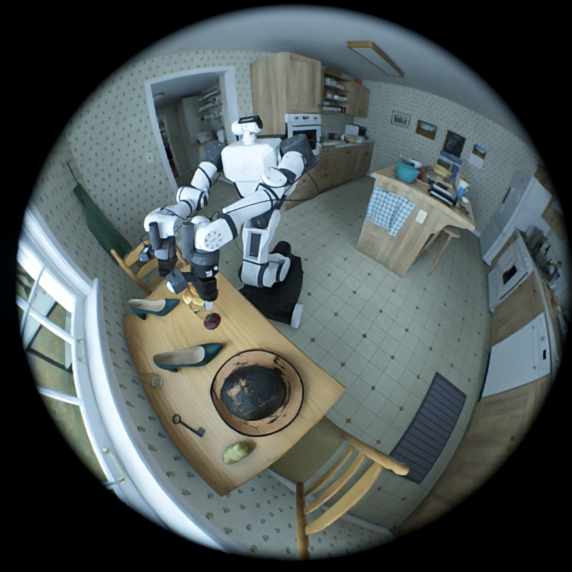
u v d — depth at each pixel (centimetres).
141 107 66.2
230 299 70.8
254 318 65.8
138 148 94.6
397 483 57.2
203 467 31.5
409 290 160.3
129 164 97.5
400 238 146.1
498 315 113.3
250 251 100.6
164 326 62.2
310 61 91.8
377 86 183.9
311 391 49.9
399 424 89.0
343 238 206.7
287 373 53.0
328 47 75.3
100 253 76.1
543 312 41.5
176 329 61.8
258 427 41.7
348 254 190.2
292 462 52.4
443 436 72.6
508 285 106.0
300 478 47.0
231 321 64.9
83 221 59.1
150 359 53.0
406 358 120.1
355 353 126.3
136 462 16.9
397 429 86.9
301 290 162.3
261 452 37.4
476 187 187.2
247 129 53.4
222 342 59.7
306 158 57.9
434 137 190.8
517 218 104.0
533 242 71.7
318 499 27.1
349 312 148.0
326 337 135.2
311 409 46.3
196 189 63.2
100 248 78.5
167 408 42.7
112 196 100.9
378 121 246.9
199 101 226.9
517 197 94.4
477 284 162.9
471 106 83.1
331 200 266.0
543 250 72.4
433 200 100.2
